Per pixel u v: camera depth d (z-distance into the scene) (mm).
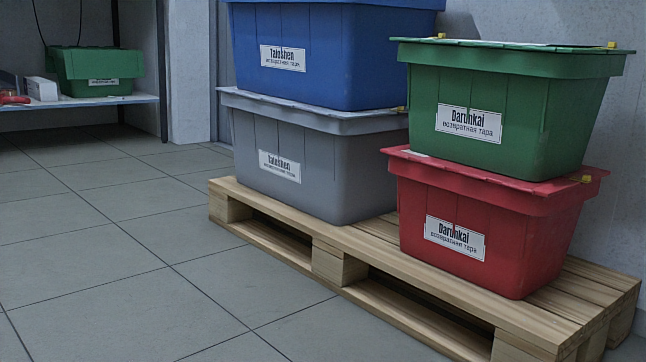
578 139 1049
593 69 943
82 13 3070
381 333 1185
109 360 1045
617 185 1218
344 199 1382
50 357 1044
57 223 1708
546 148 968
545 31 1291
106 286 1328
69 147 2679
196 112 2882
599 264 1276
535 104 949
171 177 2264
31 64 2958
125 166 2393
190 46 2766
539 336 944
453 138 1102
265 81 1540
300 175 1474
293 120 1409
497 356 1016
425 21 1409
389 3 1268
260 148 1595
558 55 885
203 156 2639
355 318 1241
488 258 1081
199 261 1492
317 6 1304
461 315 1264
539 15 1296
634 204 1199
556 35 1272
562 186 980
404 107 1452
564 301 1072
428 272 1170
